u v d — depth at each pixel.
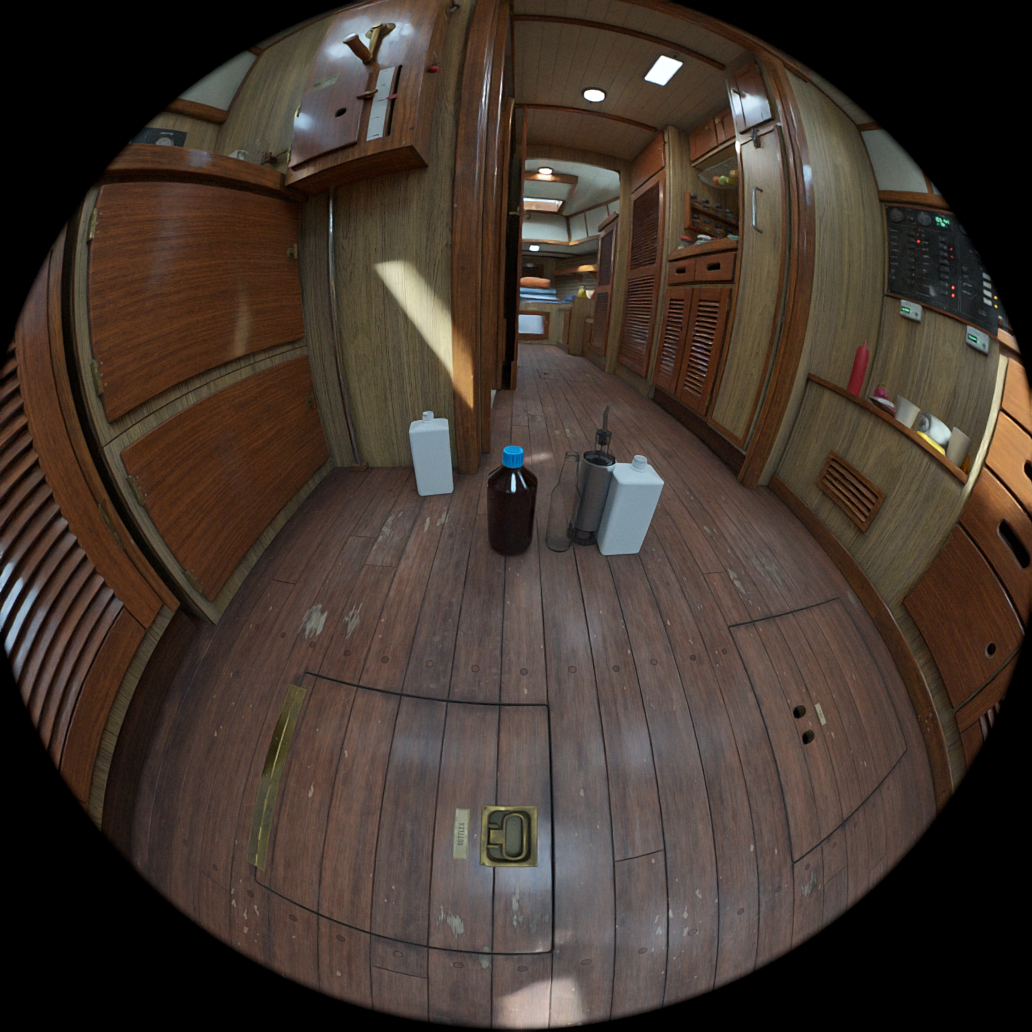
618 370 2.152
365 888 0.108
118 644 0.125
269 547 0.557
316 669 0.357
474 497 0.748
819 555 0.570
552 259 3.815
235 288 0.313
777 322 0.571
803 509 0.688
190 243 0.156
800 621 0.416
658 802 0.220
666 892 0.103
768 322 0.612
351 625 0.434
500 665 0.403
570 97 0.525
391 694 0.349
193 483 0.326
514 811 0.237
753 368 0.737
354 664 0.378
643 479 0.495
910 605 0.235
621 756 0.284
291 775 0.212
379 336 0.638
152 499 0.234
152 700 0.171
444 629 0.448
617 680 0.379
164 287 0.154
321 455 0.763
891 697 0.178
